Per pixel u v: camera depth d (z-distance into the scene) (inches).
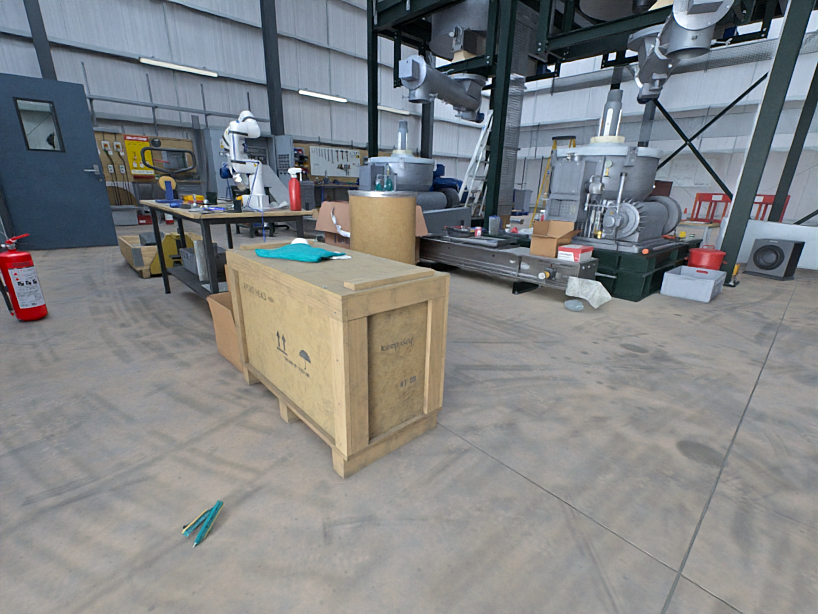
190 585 36.94
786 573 39.91
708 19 125.66
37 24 269.83
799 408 71.12
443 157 609.61
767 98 144.84
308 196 438.69
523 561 40.33
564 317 117.75
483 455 56.08
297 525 43.73
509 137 247.06
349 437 48.03
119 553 39.85
